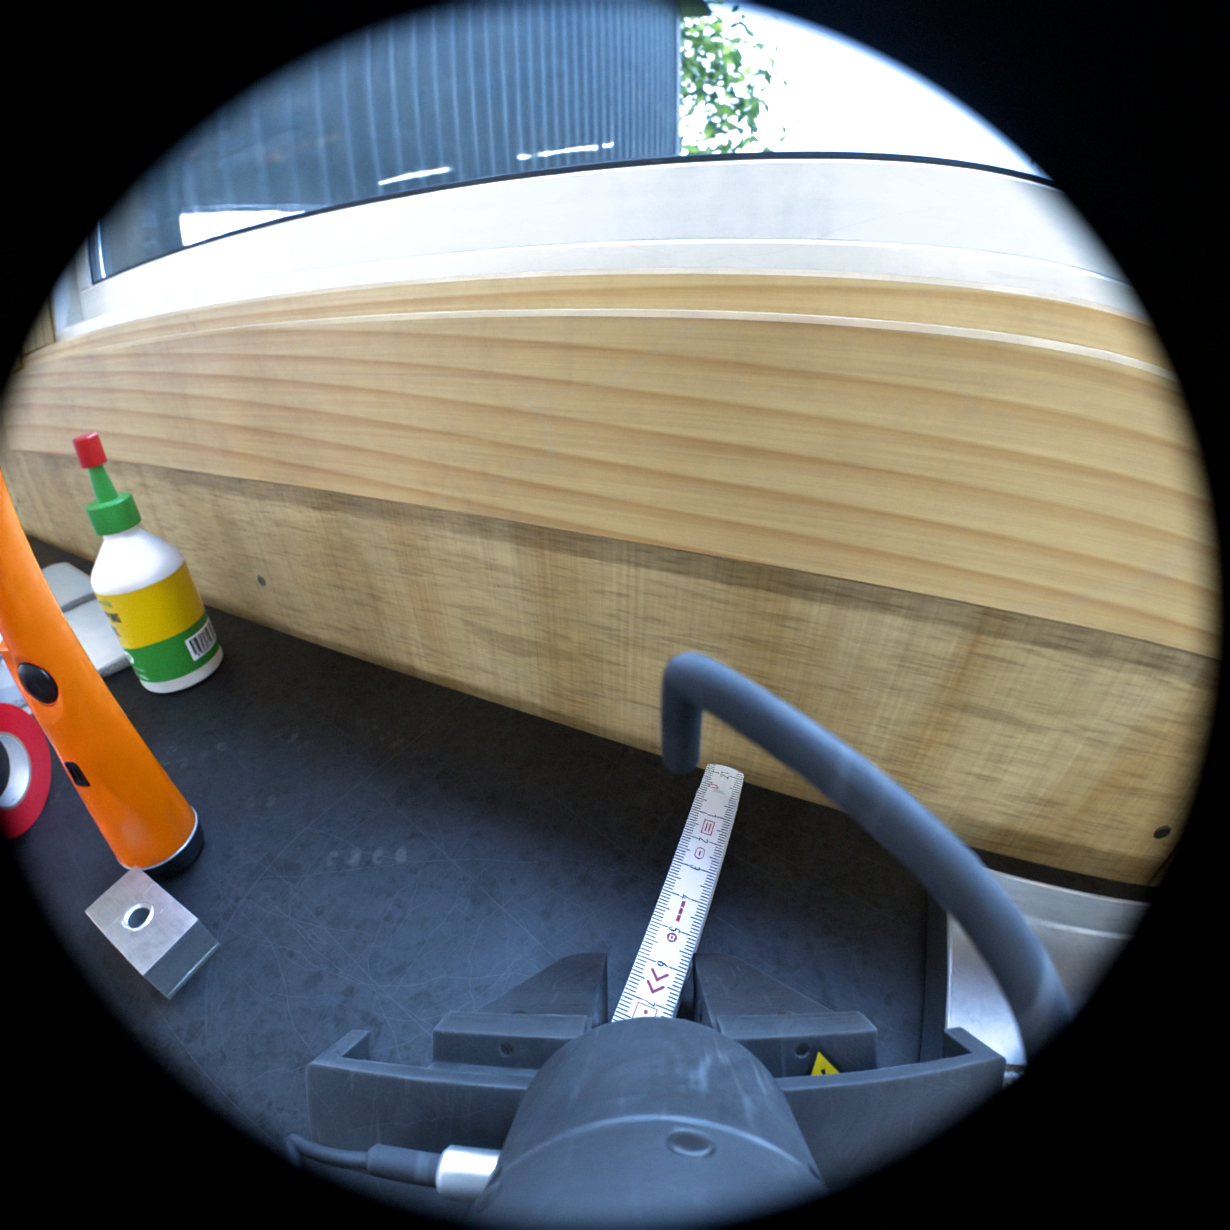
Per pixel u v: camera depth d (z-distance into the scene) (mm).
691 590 253
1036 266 168
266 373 273
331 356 249
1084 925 193
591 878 236
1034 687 205
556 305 211
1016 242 188
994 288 150
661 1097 73
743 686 61
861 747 255
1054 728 209
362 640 389
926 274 186
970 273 179
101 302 449
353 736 313
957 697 222
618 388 201
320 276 298
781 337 169
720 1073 82
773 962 202
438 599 331
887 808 53
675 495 212
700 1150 59
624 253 228
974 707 221
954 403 157
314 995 191
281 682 356
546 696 333
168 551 325
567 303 209
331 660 376
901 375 160
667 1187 51
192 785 279
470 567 306
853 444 176
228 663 375
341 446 276
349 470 282
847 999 188
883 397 165
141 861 216
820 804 267
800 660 246
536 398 217
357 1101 100
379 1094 101
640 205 242
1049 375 141
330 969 201
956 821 252
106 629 411
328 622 397
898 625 219
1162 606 154
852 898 223
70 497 516
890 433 170
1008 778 229
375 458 270
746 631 251
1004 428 154
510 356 212
